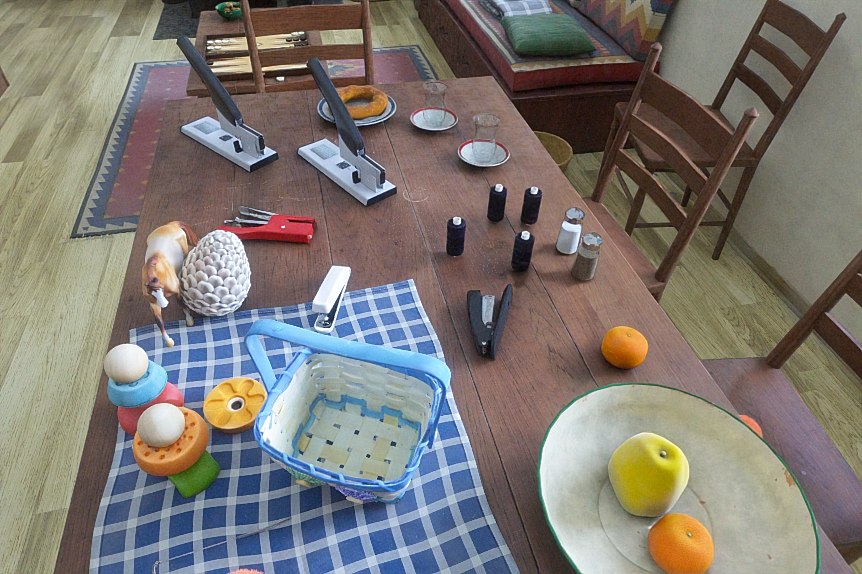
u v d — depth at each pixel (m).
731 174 2.183
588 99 2.500
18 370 1.695
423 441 0.590
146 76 3.202
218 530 0.626
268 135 1.269
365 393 0.706
